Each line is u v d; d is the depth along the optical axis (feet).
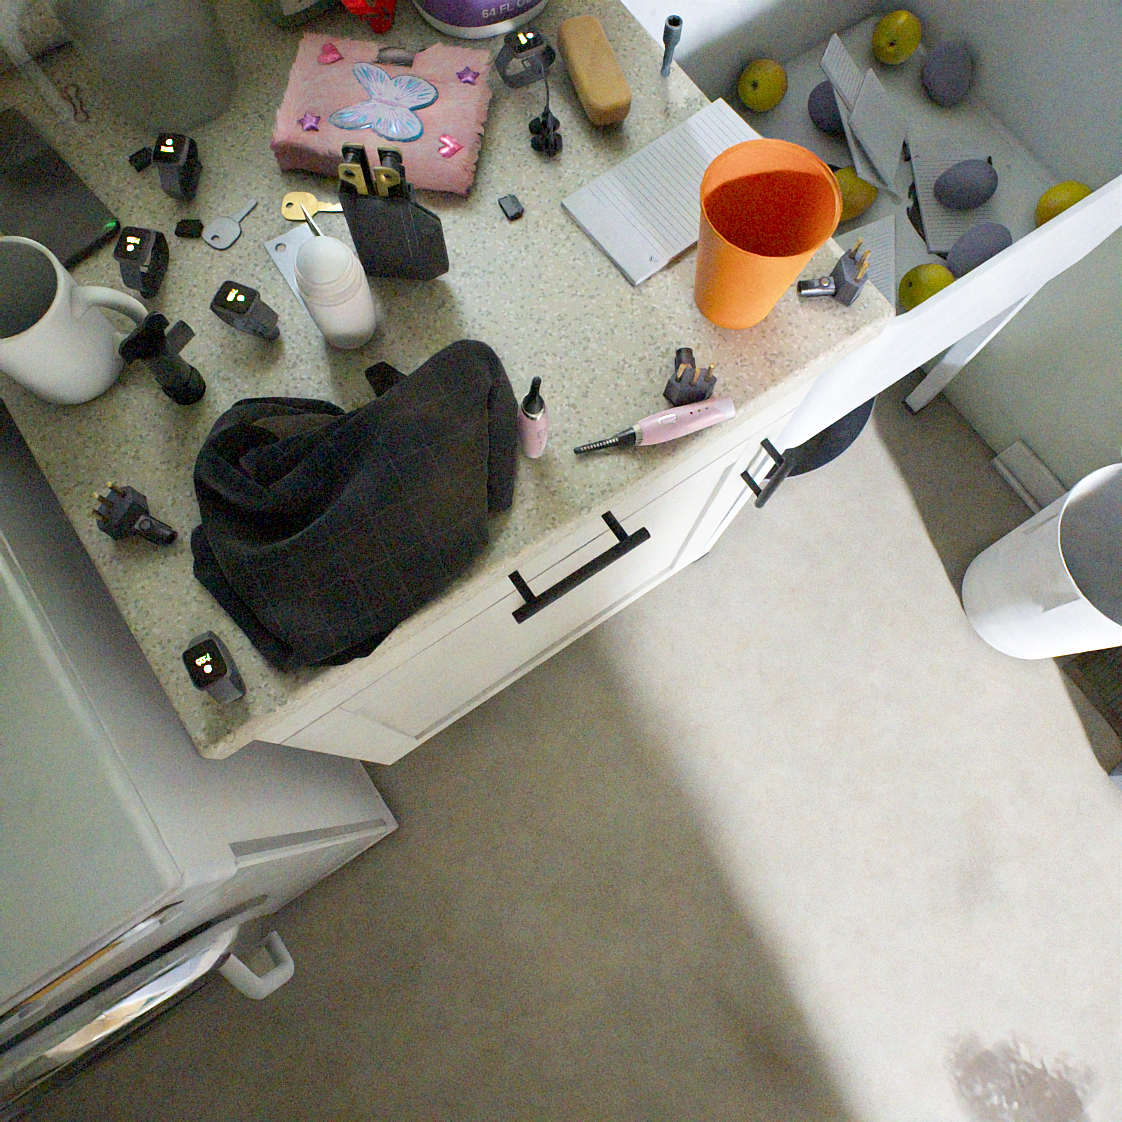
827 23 3.794
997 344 4.803
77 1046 2.389
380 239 1.977
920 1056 4.371
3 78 2.336
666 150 2.283
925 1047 4.383
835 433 5.216
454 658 3.163
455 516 1.928
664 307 2.173
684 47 3.372
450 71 2.240
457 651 3.086
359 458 1.973
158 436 2.051
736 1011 4.414
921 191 3.671
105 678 2.064
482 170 2.279
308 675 1.899
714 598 5.026
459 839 4.627
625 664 4.908
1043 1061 4.374
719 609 5.008
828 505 5.200
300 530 1.959
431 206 2.245
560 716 4.820
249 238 2.209
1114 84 3.304
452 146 2.172
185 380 1.991
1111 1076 4.361
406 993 4.411
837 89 3.406
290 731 2.478
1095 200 2.484
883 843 4.657
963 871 4.624
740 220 2.076
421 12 2.383
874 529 5.162
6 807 1.779
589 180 2.277
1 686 1.848
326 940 4.476
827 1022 4.407
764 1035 4.385
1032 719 4.858
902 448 5.314
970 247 3.429
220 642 1.892
